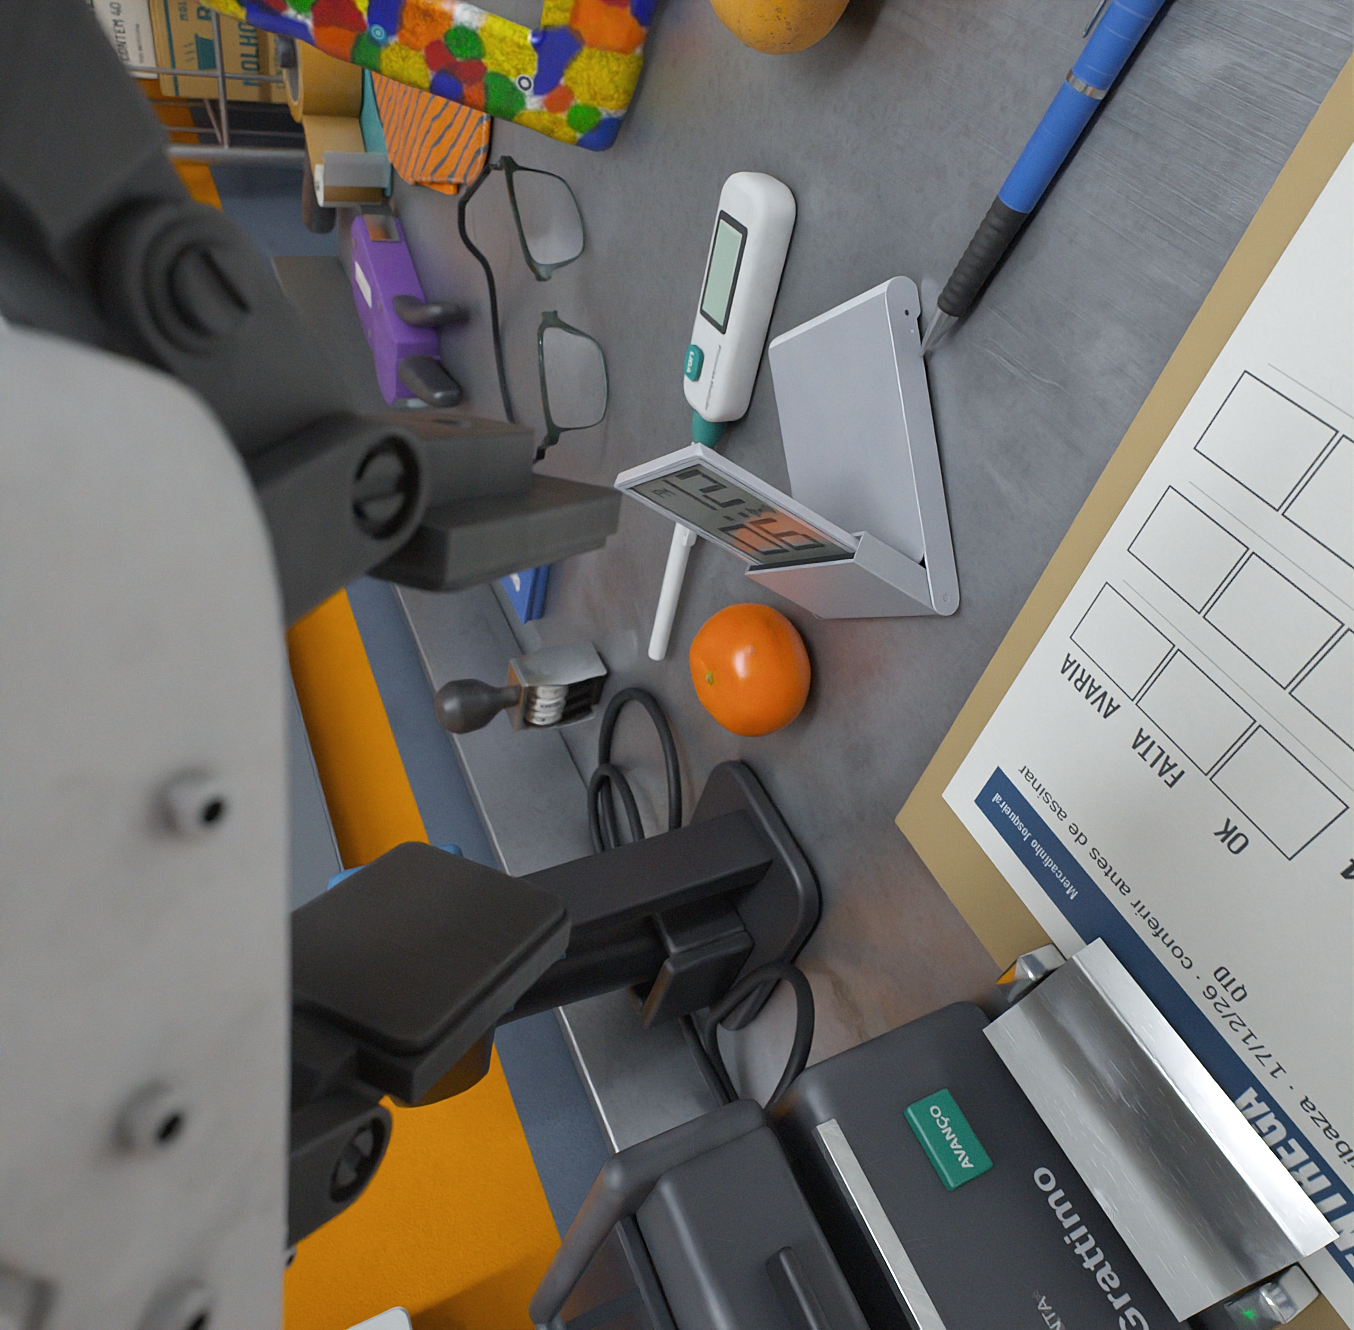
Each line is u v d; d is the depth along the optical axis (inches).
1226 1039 9.31
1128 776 9.83
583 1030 20.33
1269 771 8.48
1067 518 10.15
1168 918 9.68
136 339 2.63
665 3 15.28
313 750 24.65
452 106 24.03
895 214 11.61
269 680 2.25
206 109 51.30
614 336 18.96
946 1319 9.67
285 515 2.93
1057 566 10.22
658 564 18.96
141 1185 2.22
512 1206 18.40
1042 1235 10.41
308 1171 3.90
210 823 2.07
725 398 14.76
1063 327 9.78
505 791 24.13
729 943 16.94
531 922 5.38
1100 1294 10.11
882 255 11.94
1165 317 8.79
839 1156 10.52
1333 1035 8.36
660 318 17.20
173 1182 2.32
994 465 10.93
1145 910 9.92
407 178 28.81
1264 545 8.19
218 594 2.06
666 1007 17.45
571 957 16.34
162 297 2.59
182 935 2.17
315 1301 16.73
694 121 15.14
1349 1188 8.46
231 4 15.96
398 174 30.78
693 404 15.38
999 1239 10.29
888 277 11.91
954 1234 10.23
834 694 14.46
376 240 30.65
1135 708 9.62
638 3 15.12
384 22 15.87
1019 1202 10.60
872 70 11.52
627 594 20.50
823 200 12.74
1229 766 8.82
